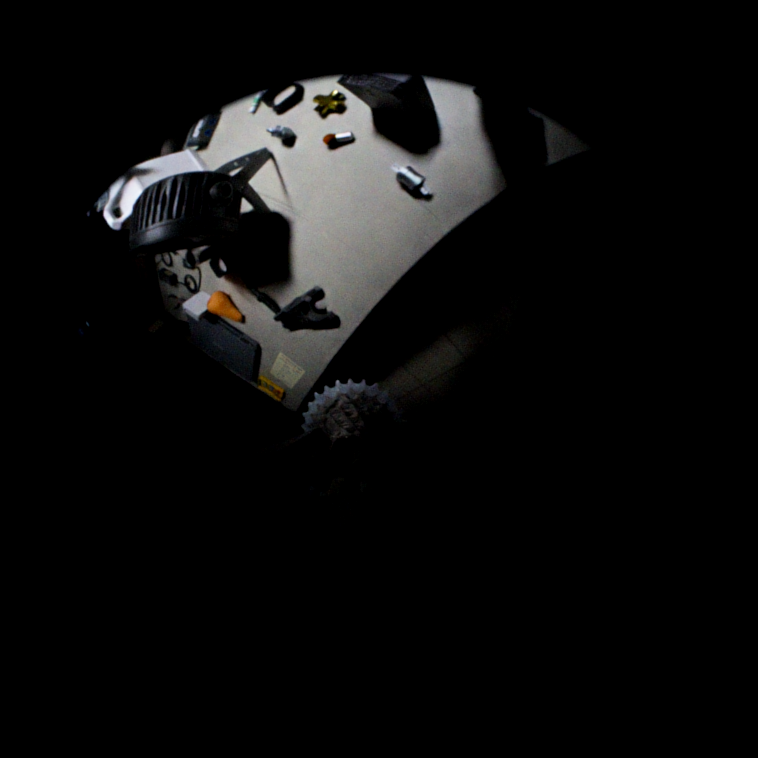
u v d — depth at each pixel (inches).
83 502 27.45
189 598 46.17
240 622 52.83
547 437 43.88
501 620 38.31
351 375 63.42
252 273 12.56
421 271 30.26
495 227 18.13
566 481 34.55
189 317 17.13
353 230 8.76
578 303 21.10
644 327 13.51
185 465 89.53
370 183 5.71
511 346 36.47
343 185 5.94
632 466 21.12
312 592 2.17
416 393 61.14
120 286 9.81
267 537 109.85
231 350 21.54
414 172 4.37
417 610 60.50
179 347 37.09
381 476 126.47
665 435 14.44
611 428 28.34
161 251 4.62
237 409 97.93
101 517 35.44
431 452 4.99
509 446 55.82
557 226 12.28
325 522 3.12
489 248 21.85
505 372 42.79
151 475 72.94
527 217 13.93
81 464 35.28
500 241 19.90
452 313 35.87
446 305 34.81
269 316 16.90
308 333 17.89
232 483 101.23
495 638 26.87
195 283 13.32
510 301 28.50
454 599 40.88
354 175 5.28
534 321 29.31
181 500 85.07
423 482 4.69
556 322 26.85
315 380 24.35
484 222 18.16
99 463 48.64
